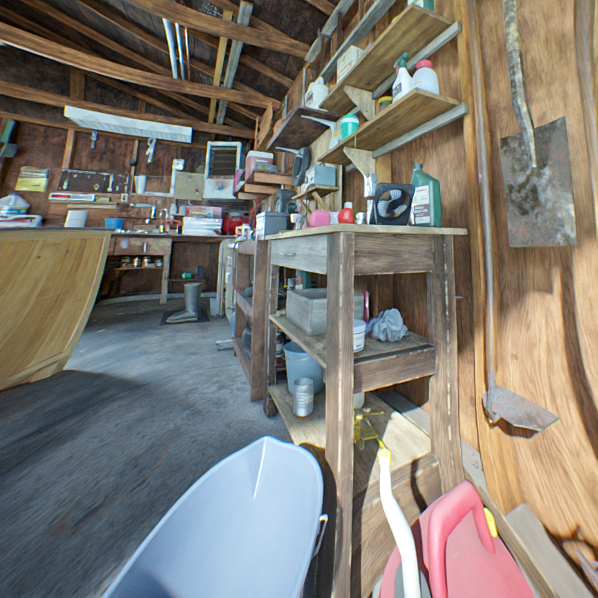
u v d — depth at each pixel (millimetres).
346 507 687
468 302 1072
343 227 769
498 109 1025
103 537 1049
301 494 685
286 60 3074
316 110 1870
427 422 1124
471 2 931
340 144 1451
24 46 2864
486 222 812
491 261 794
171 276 4599
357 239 852
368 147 1483
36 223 3894
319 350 899
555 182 689
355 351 883
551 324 808
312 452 906
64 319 2099
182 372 1811
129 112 4041
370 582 752
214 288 4875
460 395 1058
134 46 3584
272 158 3539
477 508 650
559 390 782
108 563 992
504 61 1014
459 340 1091
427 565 621
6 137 4047
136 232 4007
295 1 2358
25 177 4090
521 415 736
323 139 2209
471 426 1006
